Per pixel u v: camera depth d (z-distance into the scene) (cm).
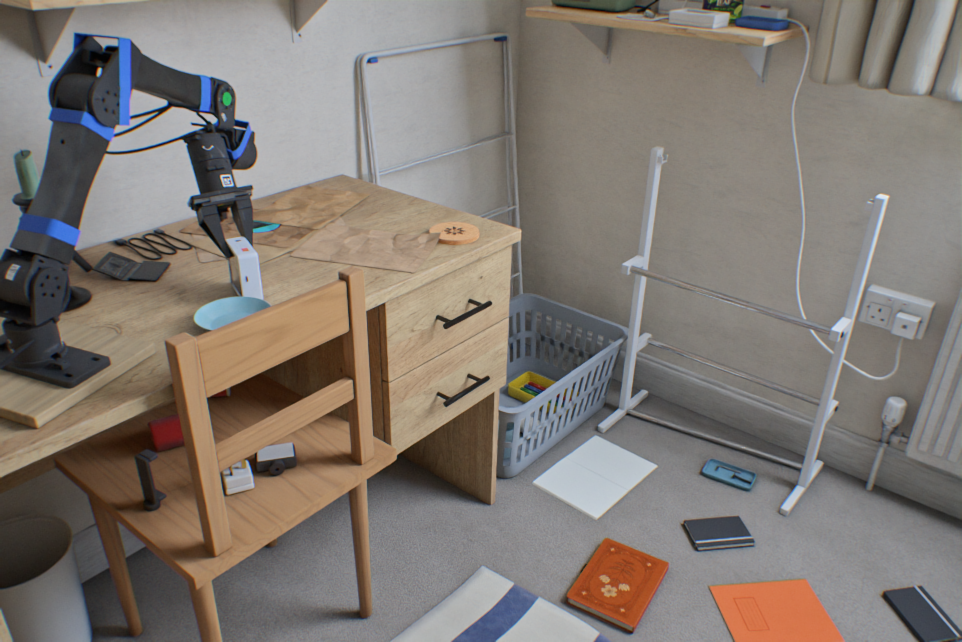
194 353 105.5
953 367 181.2
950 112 170.1
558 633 163.7
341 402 132.2
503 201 252.7
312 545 185.8
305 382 167.3
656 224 226.0
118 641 160.5
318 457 143.0
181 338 104.7
